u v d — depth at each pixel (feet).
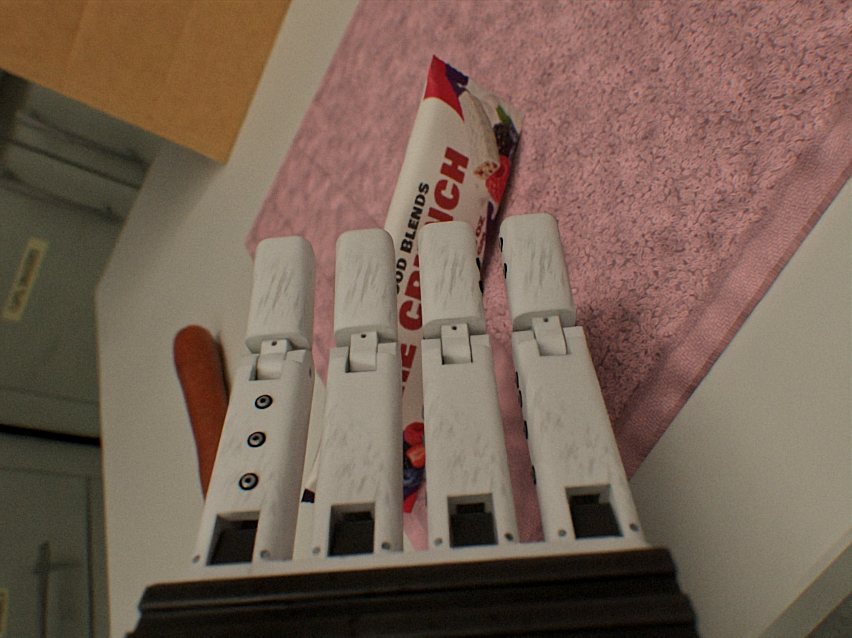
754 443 0.485
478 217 0.724
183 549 1.247
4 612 2.746
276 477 0.381
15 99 2.778
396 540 0.351
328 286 1.048
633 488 0.551
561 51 0.756
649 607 0.261
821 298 0.476
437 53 0.976
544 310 0.456
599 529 0.344
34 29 1.392
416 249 0.683
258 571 0.309
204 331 1.349
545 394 0.406
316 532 0.354
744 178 0.535
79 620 2.889
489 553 0.306
